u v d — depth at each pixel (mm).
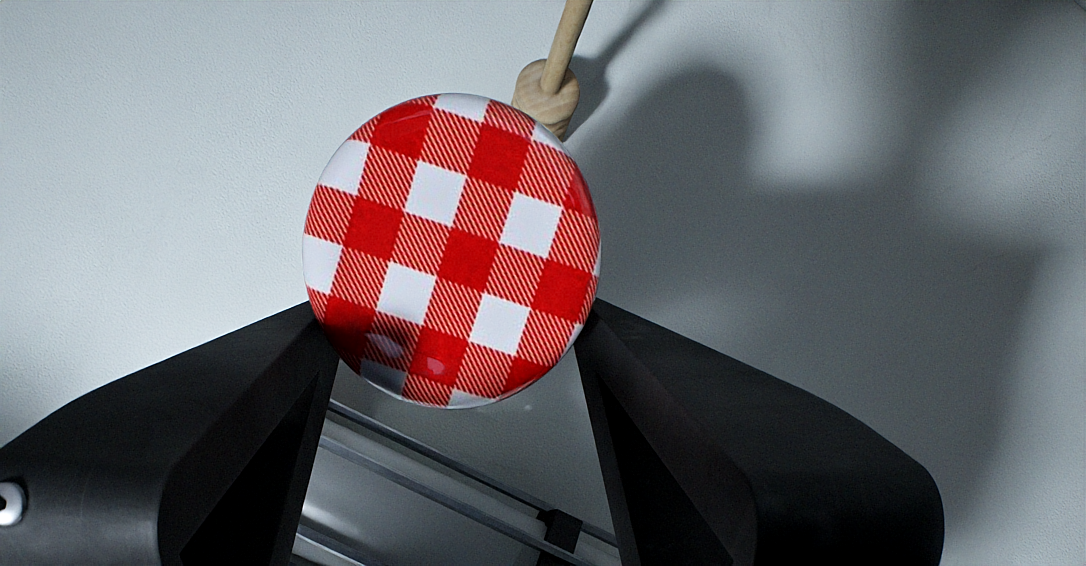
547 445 251
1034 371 266
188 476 80
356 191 111
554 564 202
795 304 260
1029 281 267
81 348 241
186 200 246
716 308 258
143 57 247
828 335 260
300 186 249
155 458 77
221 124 248
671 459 96
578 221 109
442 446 248
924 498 74
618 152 258
